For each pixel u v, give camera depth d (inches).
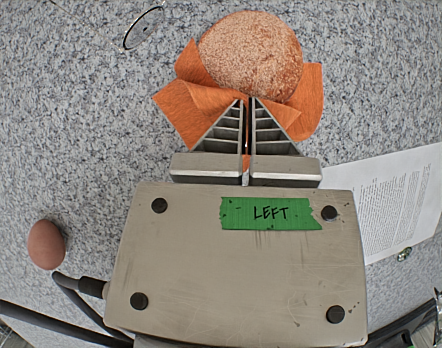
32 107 8.05
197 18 7.07
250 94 6.37
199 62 6.03
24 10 5.94
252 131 4.32
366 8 6.57
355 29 7.07
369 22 6.85
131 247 2.96
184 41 7.44
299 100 8.40
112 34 7.11
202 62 5.98
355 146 9.36
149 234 3.06
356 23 6.94
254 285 2.57
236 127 4.78
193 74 6.46
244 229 2.97
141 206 3.31
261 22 5.50
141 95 8.26
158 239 3.01
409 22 6.55
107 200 10.21
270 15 5.66
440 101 8.18
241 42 5.59
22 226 10.92
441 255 14.00
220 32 5.67
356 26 7.01
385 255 12.78
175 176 3.78
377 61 7.62
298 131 8.35
